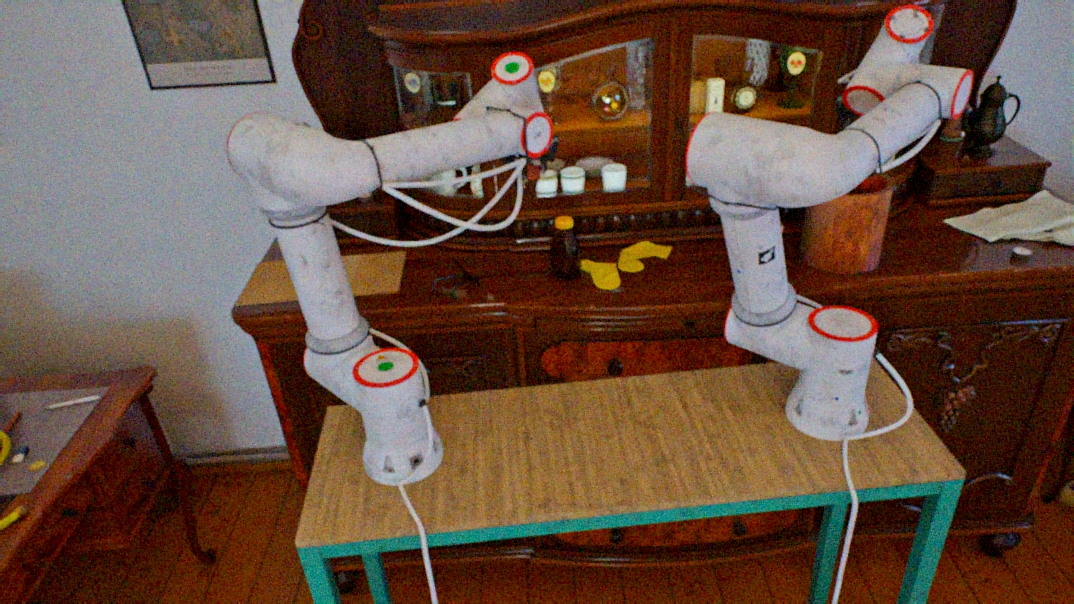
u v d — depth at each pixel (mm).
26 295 2479
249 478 2855
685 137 1848
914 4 1703
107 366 2633
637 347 1802
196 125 2199
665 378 1612
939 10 1795
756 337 1436
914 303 1826
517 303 1755
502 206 1945
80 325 2543
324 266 1292
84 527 1989
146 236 2378
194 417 2757
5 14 2034
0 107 2161
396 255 1996
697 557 2181
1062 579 2277
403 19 1891
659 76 1769
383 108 2151
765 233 1247
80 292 2477
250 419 2768
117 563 2547
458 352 1872
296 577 2449
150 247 2399
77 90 2141
